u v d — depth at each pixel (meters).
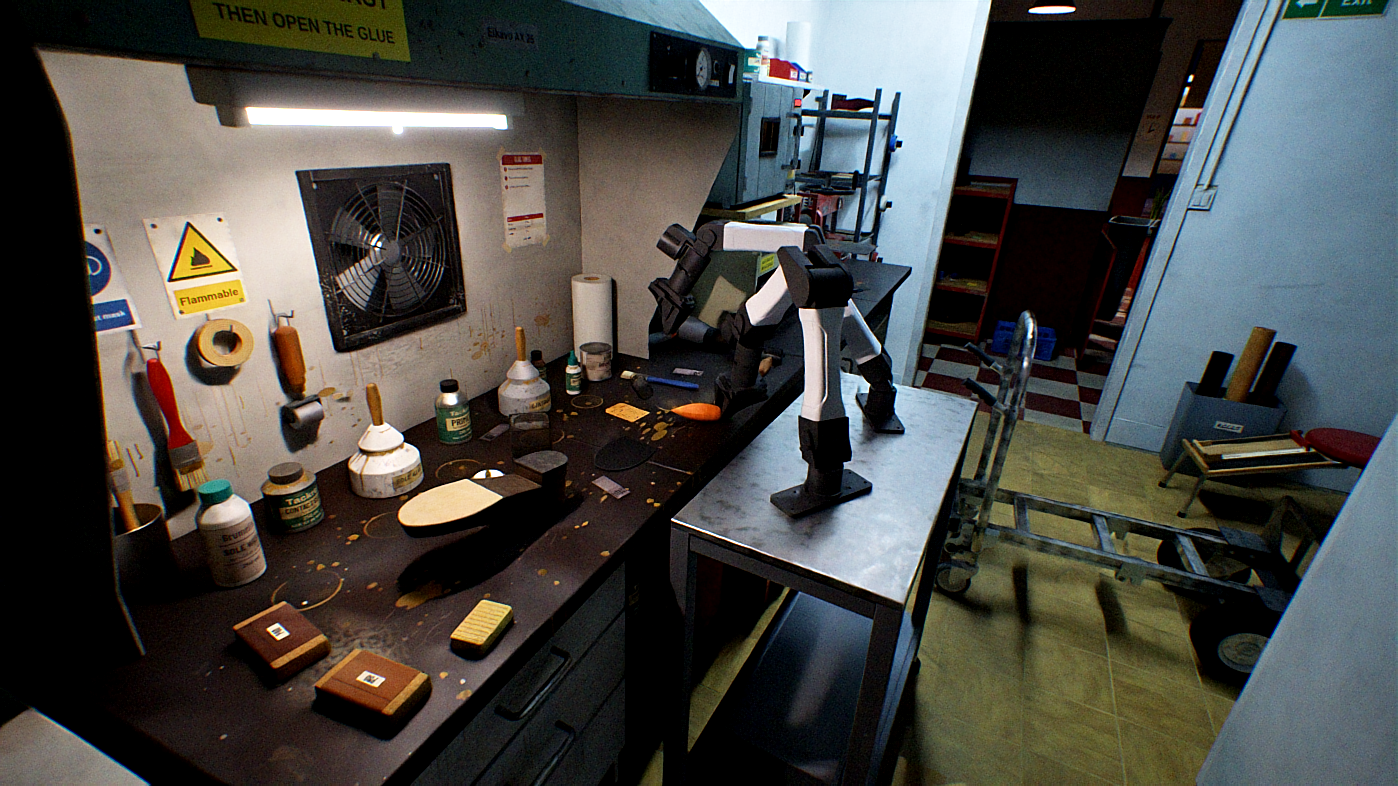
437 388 1.413
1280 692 1.328
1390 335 2.888
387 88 0.742
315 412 1.125
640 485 1.212
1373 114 2.673
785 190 2.132
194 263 0.949
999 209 4.706
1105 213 4.446
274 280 1.054
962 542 2.258
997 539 2.236
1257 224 2.931
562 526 1.085
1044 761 1.753
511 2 0.796
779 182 2.064
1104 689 1.985
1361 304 2.889
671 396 1.587
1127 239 4.999
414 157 1.234
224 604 0.895
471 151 1.353
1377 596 1.120
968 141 4.636
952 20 3.133
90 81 0.817
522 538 1.050
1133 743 1.823
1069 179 4.463
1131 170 6.899
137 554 0.869
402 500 1.132
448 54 0.731
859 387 1.663
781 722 1.431
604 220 1.704
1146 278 3.173
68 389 0.625
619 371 1.717
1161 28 4.003
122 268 0.880
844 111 3.032
